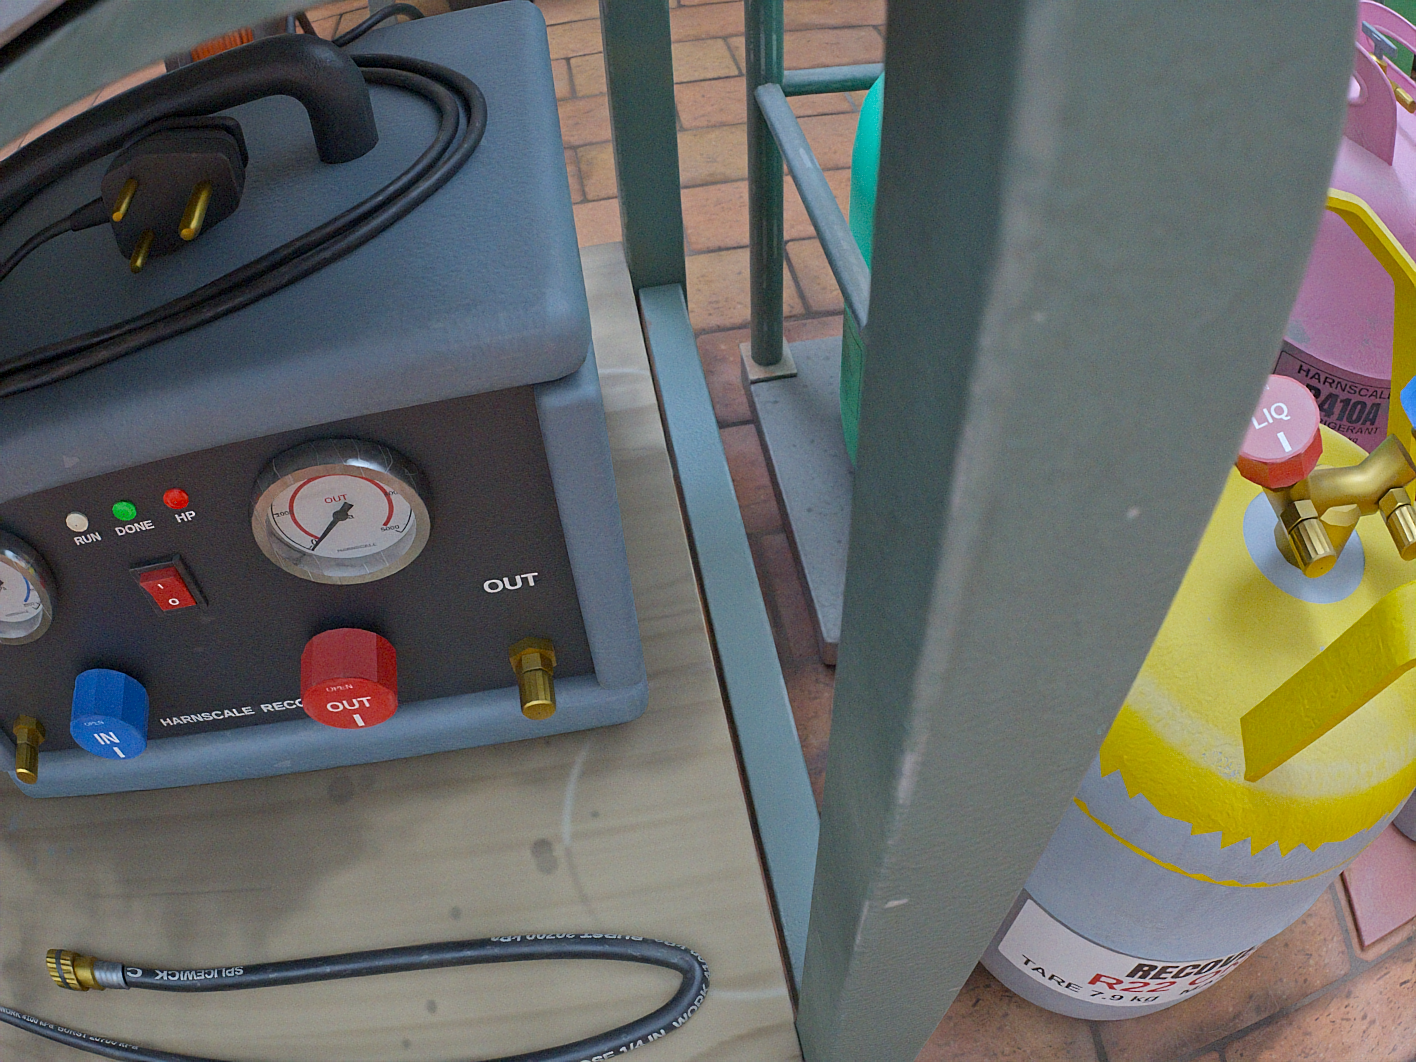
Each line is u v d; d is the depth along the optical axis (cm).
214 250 36.9
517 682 50.8
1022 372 11.1
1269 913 44.0
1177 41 8.1
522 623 47.3
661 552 61.9
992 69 9.0
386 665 44.8
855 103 127.8
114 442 33.1
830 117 125.4
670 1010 45.4
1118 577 14.6
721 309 104.3
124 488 36.3
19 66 6.1
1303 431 33.8
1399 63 138.5
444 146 39.1
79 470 33.6
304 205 38.2
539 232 36.1
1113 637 15.9
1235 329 11.2
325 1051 44.8
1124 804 41.3
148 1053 42.3
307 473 36.3
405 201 36.7
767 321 89.6
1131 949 48.7
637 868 50.8
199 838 51.4
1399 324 40.9
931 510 13.8
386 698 44.4
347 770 54.0
